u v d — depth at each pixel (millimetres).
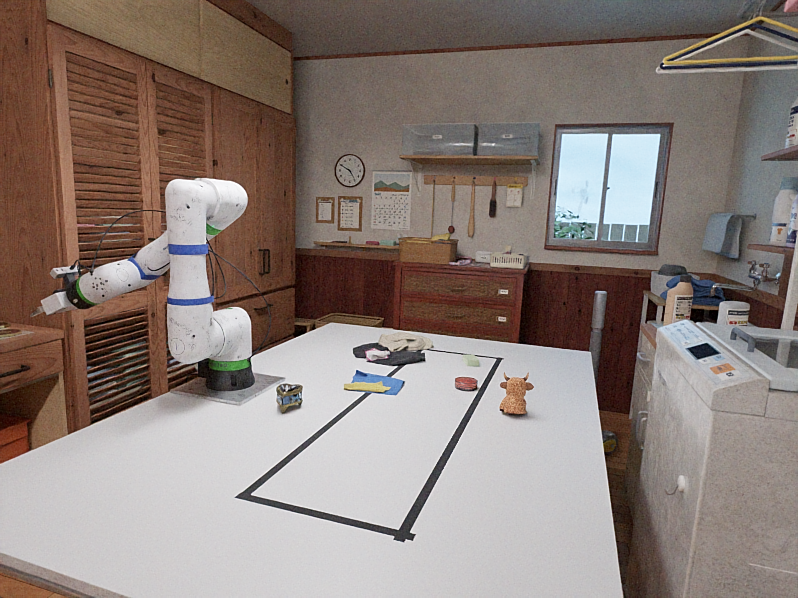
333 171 3864
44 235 1865
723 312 1538
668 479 1230
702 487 990
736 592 1000
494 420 1508
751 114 2830
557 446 1352
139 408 1499
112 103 1996
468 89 3484
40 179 1830
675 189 3207
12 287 1954
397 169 3715
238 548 901
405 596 803
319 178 3907
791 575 965
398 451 1290
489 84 3439
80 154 1898
